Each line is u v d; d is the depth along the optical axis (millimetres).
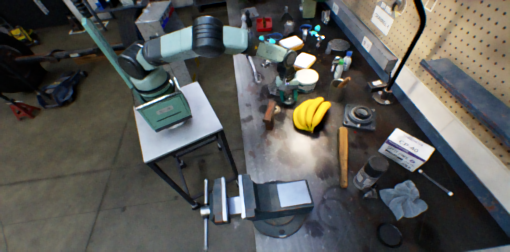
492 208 628
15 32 3646
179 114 992
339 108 953
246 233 1493
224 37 629
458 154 731
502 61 554
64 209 1733
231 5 1754
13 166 2062
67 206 1747
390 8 914
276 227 647
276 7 1650
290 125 920
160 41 692
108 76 2866
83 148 2119
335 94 943
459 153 727
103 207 1712
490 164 638
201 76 2658
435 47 734
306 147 845
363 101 965
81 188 1839
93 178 1891
